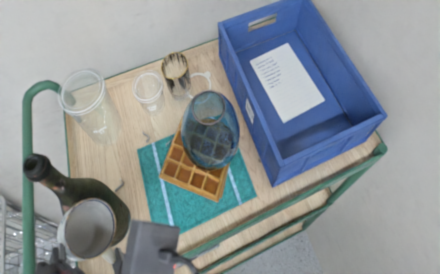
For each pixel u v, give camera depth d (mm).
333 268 1262
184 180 638
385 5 617
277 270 1399
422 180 647
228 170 676
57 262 300
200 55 839
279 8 771
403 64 613
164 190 655
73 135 724
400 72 626
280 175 626
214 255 942
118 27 749
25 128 620
